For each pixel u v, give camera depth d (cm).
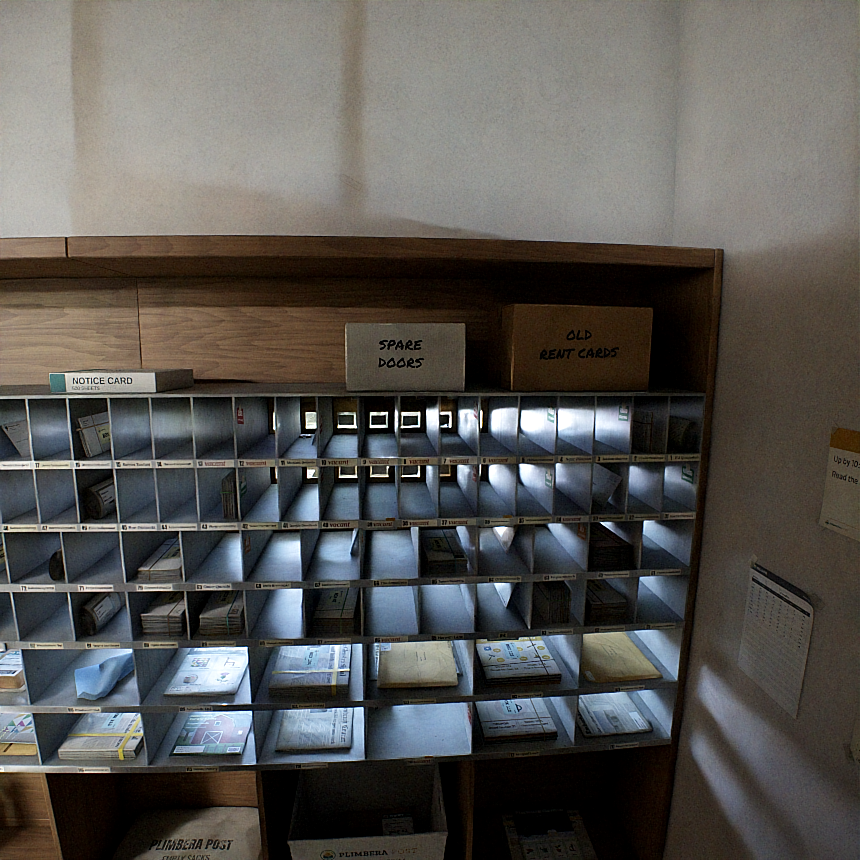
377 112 152.9
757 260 127.3
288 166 153.1
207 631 145.6
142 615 143.8
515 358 141.4
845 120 99.3
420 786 194.5
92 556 150.8
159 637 144.1
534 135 157.7
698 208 151.3
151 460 134.8
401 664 165.6
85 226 150.6
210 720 167.2
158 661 158.1
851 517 100.8
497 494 167.5
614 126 159.2
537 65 154.6
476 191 158.8
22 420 143.0
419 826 195.7
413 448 152.6
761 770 124.9
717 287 141.0
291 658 164.4
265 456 140.2
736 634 136.3
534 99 156.0
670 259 138.8
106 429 145.2
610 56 155.9
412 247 132.8
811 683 110.4
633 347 145.4
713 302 141.6
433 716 172.5
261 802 152.8
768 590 124.3
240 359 170.7
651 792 173.6
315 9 147.0
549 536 178.5
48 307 163.0
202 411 141.2
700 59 146.5
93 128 146.7
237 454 137.1
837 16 98.8
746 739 131.0
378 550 165.5
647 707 176.0
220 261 136.3
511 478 149.1
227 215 153.7
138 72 145.4
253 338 170.1
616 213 163.3
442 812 171.0
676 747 162.3
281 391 140.9
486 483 180.9
